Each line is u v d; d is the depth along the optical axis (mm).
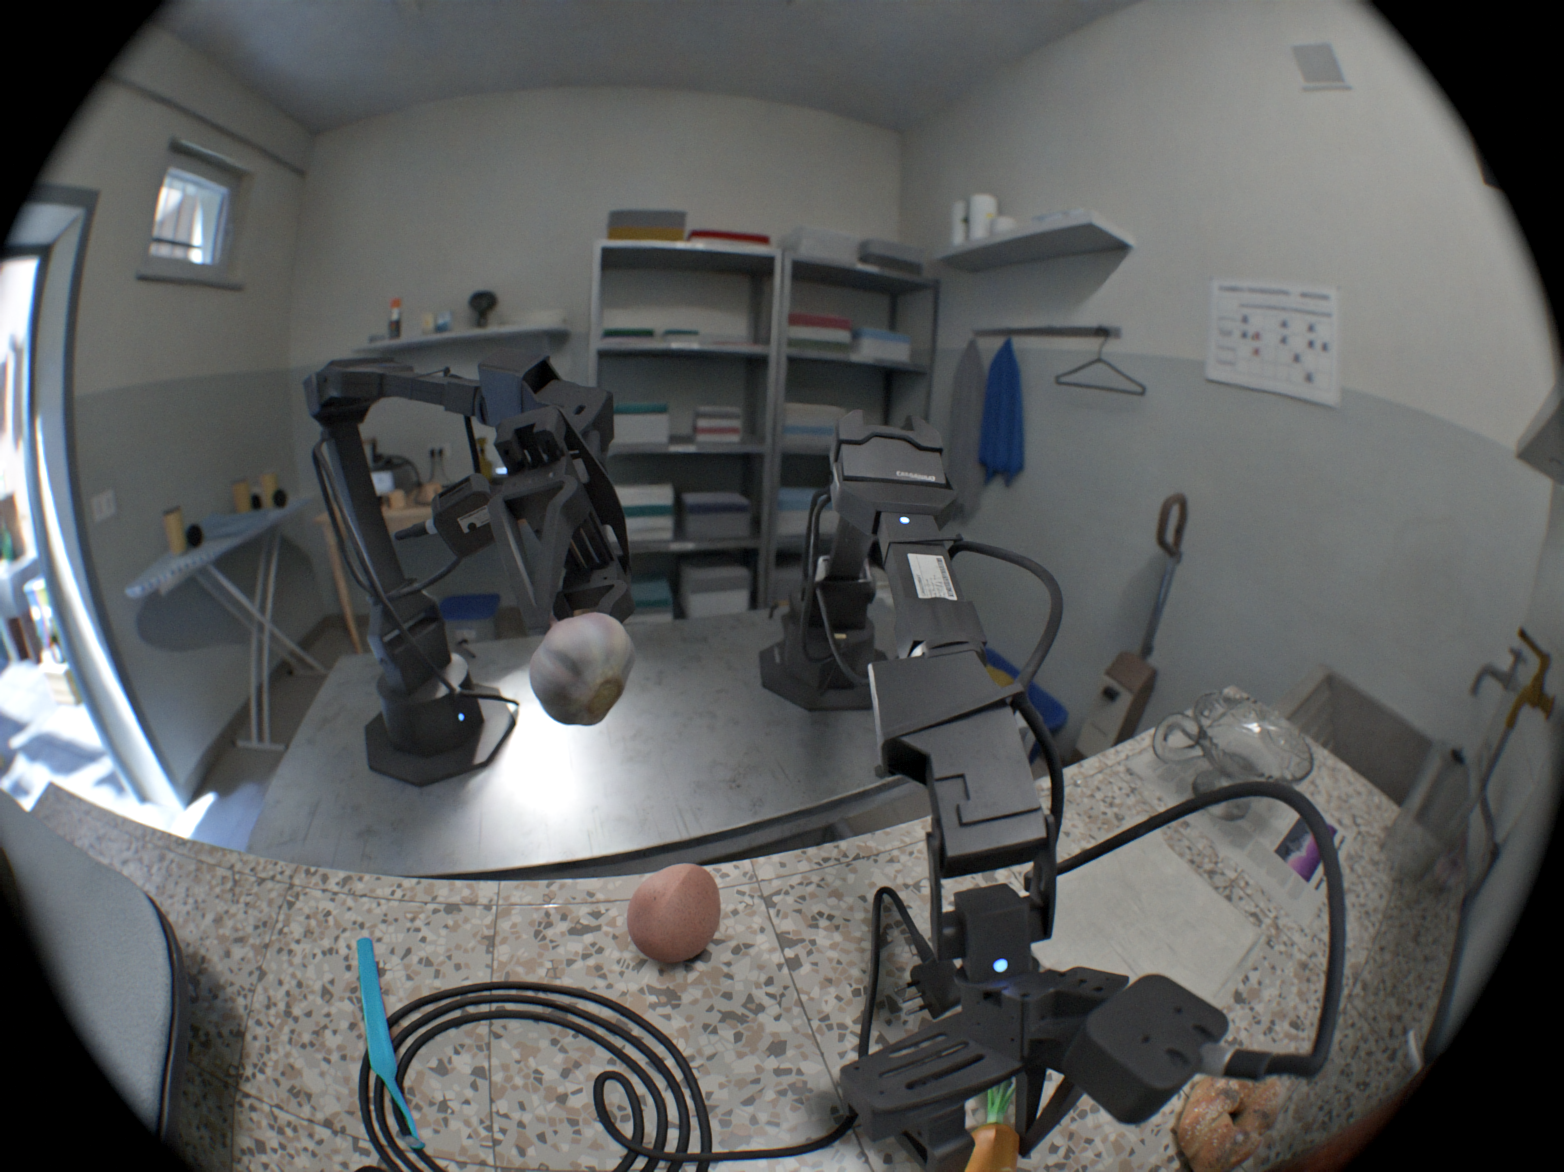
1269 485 840
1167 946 232
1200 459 1048
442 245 1811
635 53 1434
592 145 1831
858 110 1967
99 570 577
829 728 623
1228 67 457
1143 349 1174
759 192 2147
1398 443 447
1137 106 845
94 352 404
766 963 273
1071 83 1037
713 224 2160
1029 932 163
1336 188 372
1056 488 1633
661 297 2239
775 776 537
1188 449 1084
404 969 212
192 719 1020
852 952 281
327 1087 103
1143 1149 92
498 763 507
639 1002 236
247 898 196
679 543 2258
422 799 431
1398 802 377
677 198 2061
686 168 2007
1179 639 1154
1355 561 604
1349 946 135
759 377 2521
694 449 2126
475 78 1354
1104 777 433
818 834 1413
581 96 1693
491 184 1765
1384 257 328
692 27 1270
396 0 577
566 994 230
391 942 227
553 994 230
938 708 229
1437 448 336
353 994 176
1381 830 223
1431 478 366
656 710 638
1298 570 771
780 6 1129
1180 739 475
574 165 1852
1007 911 168
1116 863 314
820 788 521
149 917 73
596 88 1693
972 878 337
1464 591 285
